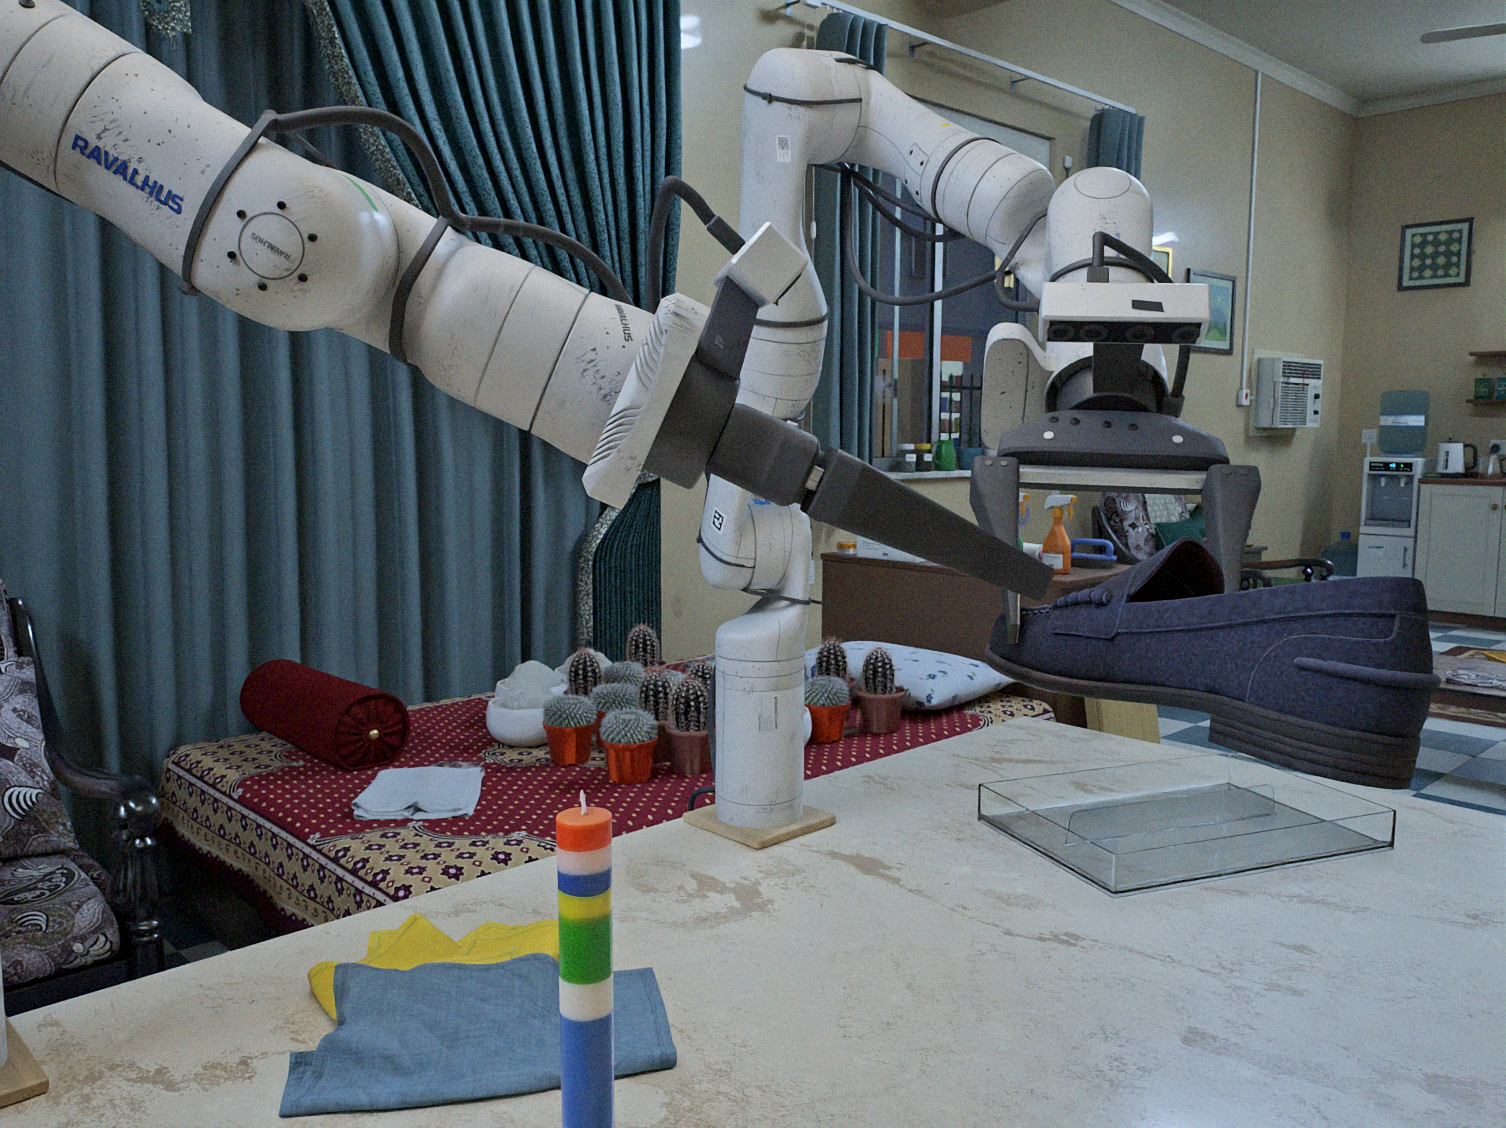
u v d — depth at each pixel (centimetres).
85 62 47.3
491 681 348.5
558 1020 82.9
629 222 361.7
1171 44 596.4
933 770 144.2
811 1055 79.1
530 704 275.7
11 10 46.9
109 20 266.8
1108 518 550.2
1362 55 656.1
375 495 319.1
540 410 52.0
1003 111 505.8
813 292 106.3
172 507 285.1
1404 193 746.0
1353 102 744.7
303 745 267.4
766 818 120.2
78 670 273.2
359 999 81.1
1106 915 101.8
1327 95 722.5
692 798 131.0
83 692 274.6
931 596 358.4
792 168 99.7
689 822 124.2
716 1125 71.2
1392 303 755.9
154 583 278.2
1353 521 783.2
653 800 239.2
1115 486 69.8
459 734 289.3
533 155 324.6
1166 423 68.9
